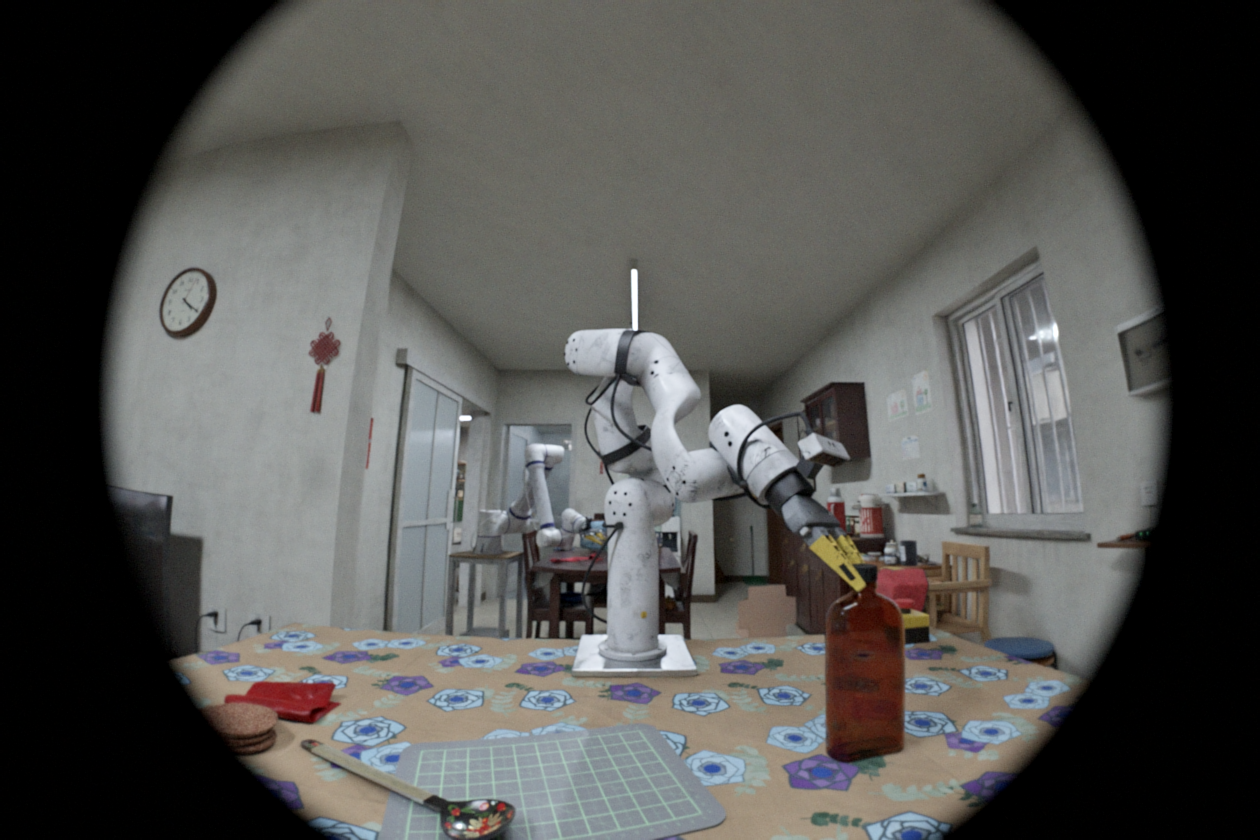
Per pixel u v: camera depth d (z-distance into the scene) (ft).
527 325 13.957
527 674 2.404
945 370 8.785
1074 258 5.512
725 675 2.417
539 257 10.004
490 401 17.699
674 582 8.992
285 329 5.447
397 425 10.719
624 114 6.149
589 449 18.040
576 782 1.399
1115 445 4.907
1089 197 5.101
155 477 5.044
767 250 9.649
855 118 6.046
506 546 18.256
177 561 4.824
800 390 16.928
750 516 21.756
